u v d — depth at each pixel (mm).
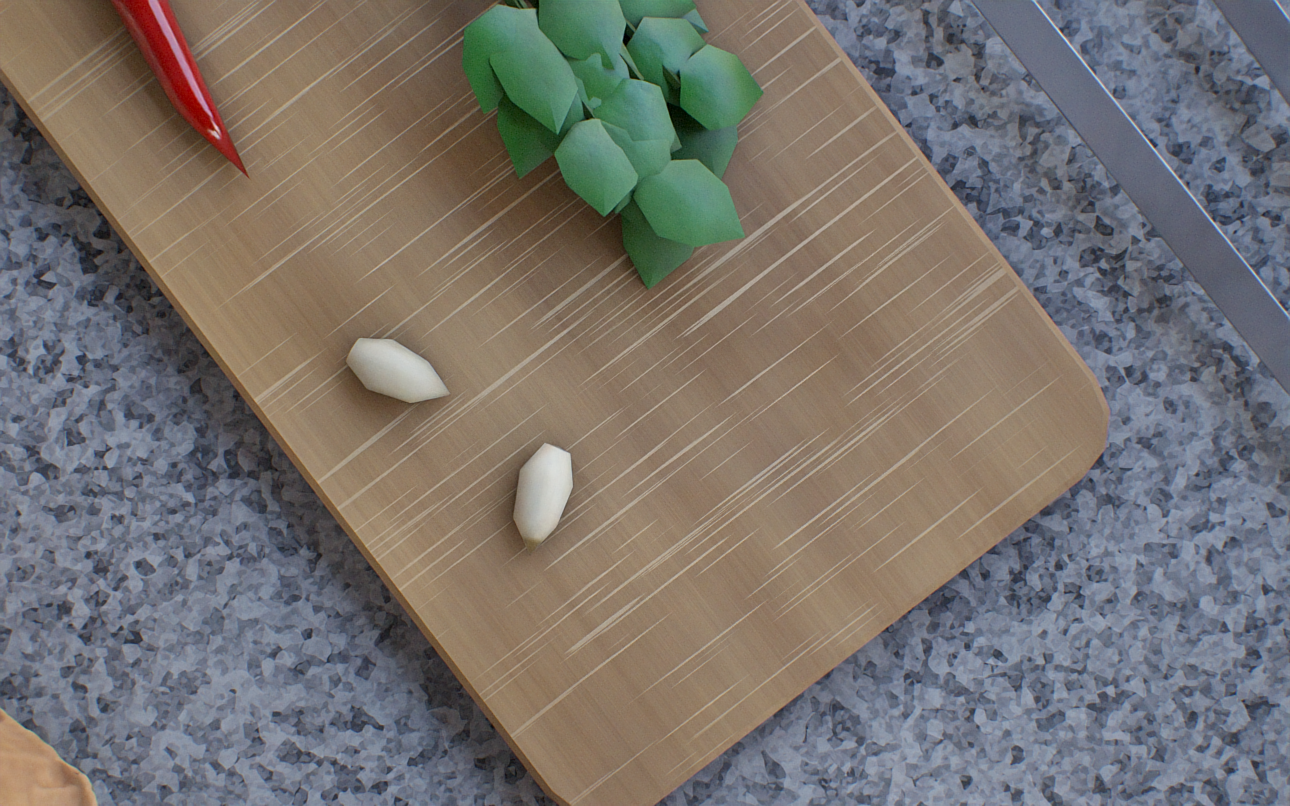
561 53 532
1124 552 564
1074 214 567
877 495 549
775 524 549
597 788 547
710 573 548
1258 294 548
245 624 564
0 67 553
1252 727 563
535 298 551
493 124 552
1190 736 563
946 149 568
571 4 532
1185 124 568
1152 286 567
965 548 549
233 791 562
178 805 562
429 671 563
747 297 551
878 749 563
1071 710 563
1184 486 565
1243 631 564
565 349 550
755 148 552
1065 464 549
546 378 550
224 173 552
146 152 552
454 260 551
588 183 528
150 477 565
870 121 552
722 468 549
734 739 548
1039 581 564
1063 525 565
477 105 552
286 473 565
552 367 550
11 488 565
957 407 550
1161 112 568
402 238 551
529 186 552
